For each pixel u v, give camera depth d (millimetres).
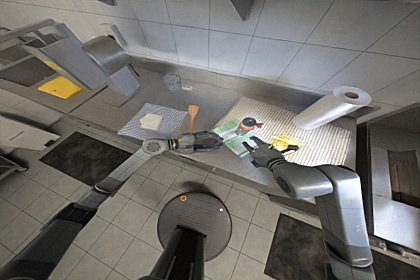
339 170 250
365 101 429
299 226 1133
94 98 791
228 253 1058
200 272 555
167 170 1420
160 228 949
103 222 1188
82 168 1449
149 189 1324
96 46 531
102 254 1074
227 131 620
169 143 461
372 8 349
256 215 1187
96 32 792
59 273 1021
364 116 657
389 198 479
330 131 627
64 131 1721
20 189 1355
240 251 1064
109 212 1228
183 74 832
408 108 530
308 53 495
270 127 647
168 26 596
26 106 1502
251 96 767
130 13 604
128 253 1073
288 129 639
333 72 524
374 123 646
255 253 1054
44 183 1380
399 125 607
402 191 516
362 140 638
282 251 1052
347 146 585
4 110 1379
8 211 1253
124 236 1131
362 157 594
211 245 893
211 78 776
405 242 415
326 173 252
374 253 1032
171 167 1436
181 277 499
